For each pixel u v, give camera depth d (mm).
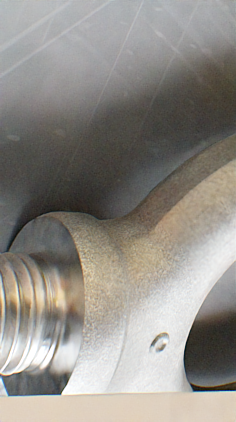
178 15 157
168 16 156
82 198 161
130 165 163
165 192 151
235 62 167
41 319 133
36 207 156
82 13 148
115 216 166
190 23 159
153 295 142
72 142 155
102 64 153
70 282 135
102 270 134
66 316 134
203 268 147
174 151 167
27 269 136
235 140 157
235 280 187
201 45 162
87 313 130
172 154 167
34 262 138
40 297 134
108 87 155
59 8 145
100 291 132
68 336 133
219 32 163
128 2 151
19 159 151
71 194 159
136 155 163
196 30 160
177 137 167
